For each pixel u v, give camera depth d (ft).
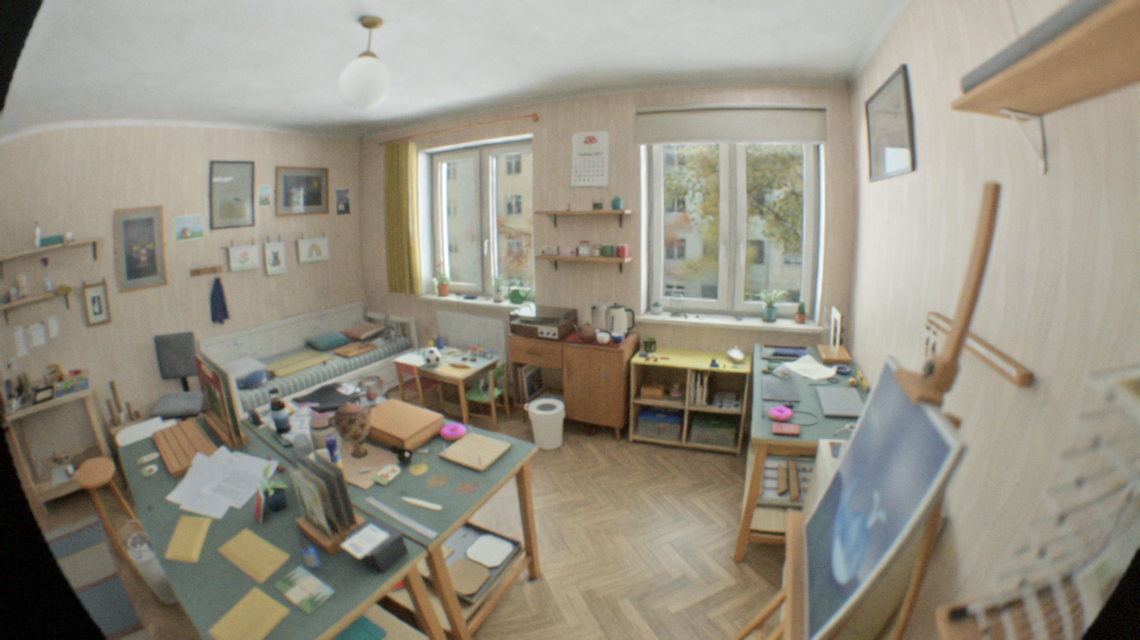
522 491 4.856
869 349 6.393
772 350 8.255
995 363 2.237
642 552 5.676
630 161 9.692
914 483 1.453
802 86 7.962
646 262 10.345
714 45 6.639
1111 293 0.978
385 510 3.363
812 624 1.670
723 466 8.047
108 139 4.621
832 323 7.731
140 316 6.022
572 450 8.978
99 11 1.448
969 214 3.011
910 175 4.625
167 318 6.844
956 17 2.555
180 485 2.660
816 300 8.897
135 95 4.249
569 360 9.353
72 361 3.704
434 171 12.656
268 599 1.814
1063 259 1.525
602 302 10.390
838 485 2.419
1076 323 1.336
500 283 11.738
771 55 6.806
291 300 10.914
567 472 8.087
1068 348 1.396
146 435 4.361
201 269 7.876
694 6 5.203
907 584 2.647
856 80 6.891
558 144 10.315
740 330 9.229
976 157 2.770
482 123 10.566
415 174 11.887
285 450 4.052
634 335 9.846
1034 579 0.921
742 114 8.521
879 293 6.081
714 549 5.593
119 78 3.297
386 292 13.407
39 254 2.713
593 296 10.491
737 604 4.350
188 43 3.646
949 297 3.460
